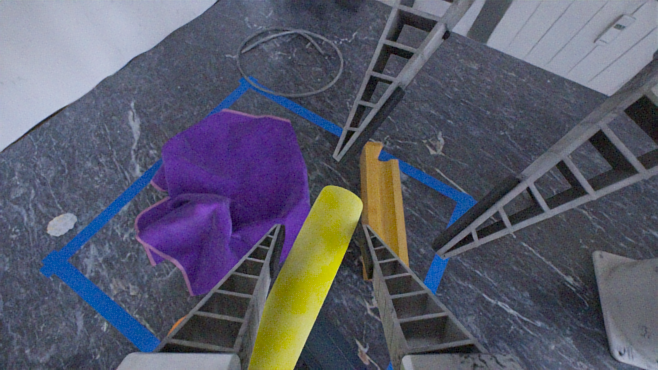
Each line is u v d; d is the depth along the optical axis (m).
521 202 0.383
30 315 0.291
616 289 0.315
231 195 0.360
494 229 0.078
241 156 0.388
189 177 0.348
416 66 0.082
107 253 0.324
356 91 0.462
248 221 0.344
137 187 0.363
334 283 0.322
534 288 0.331
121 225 0.339
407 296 0.085
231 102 0.436
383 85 0.471
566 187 0.398
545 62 1.015
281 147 0.397
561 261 0.348
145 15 0.447
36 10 0.338
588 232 0.368
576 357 0.301
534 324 0.313
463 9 0.076
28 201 0.347
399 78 0.080
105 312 0.296
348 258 0.336
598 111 0.066
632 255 0.357
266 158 0.388
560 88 0.491
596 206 0.387
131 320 0.294
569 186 0.399
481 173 0.401
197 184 0.348
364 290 0.320
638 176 0.060
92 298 0.301
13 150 0.378
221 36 0.506
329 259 0.116
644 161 0.063
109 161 0.378
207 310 0.083
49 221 0.337
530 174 0.070
